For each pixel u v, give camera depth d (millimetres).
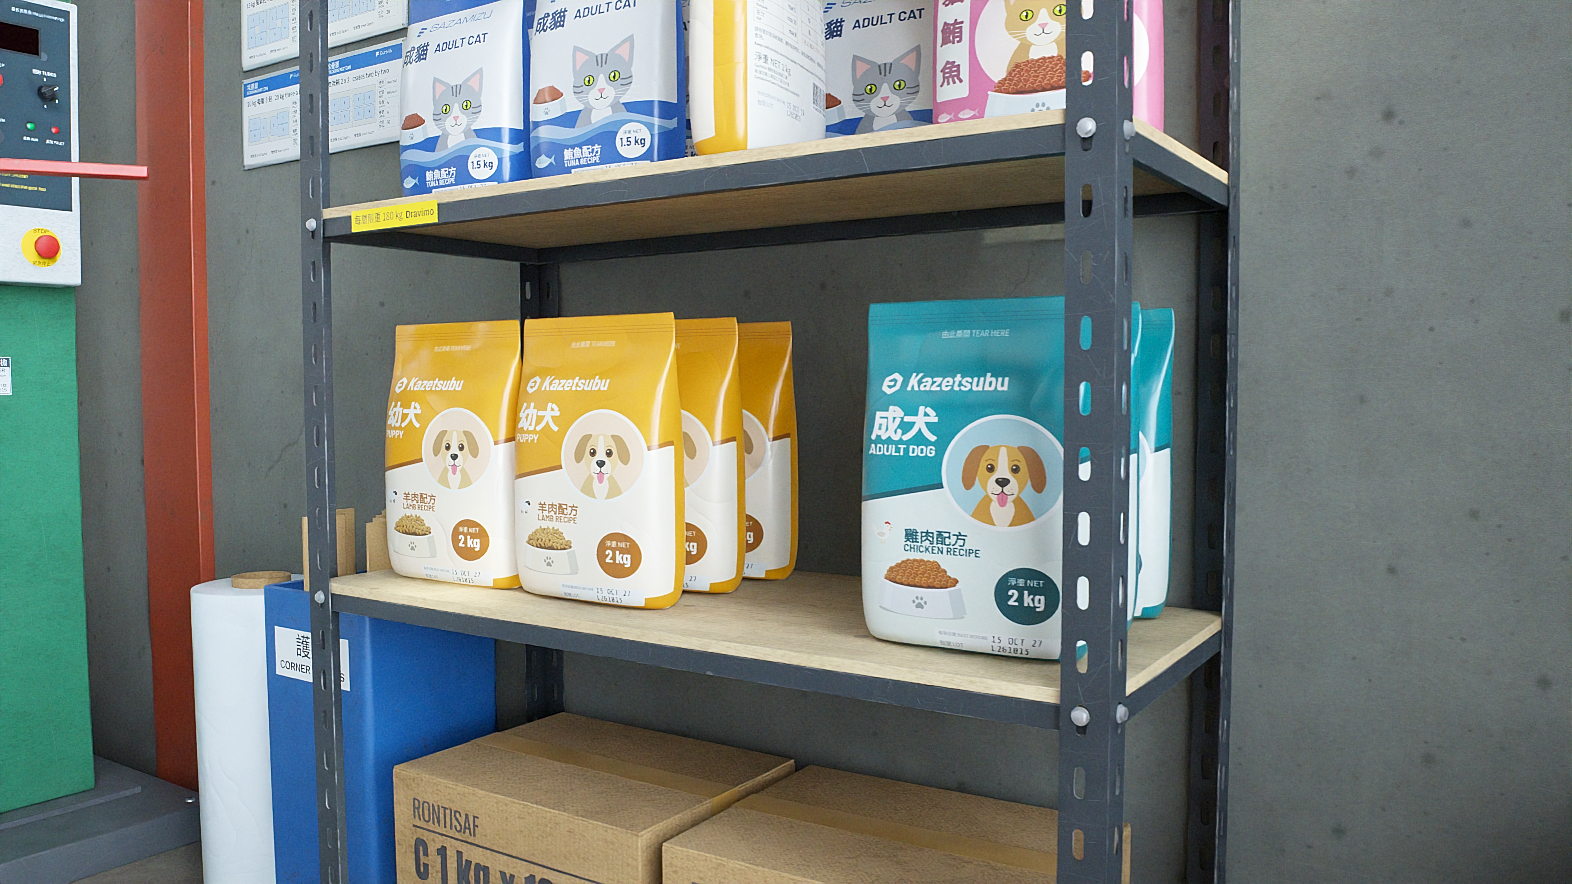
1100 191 892
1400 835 1165
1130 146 912
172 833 2118
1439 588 1137
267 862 1857
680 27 1264
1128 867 1264
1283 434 1211
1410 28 1126
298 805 1690
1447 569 1132
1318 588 1199
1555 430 1077
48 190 2033
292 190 2099
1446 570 1133
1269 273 1210
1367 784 1181
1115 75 881
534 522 1320
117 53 2414
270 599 1700
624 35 1251
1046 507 995
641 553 1245
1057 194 1253
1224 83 1217
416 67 1434
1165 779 1294
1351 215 1165
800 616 1231
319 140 1404
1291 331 1201
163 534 2337
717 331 1357
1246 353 1227
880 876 1134
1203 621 1193
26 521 2089
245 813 1846
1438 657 1140
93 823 2060
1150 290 1278
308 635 1653
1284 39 1190
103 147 2460
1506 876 1114
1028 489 1001
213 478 2281
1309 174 1184
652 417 1241
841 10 1351
